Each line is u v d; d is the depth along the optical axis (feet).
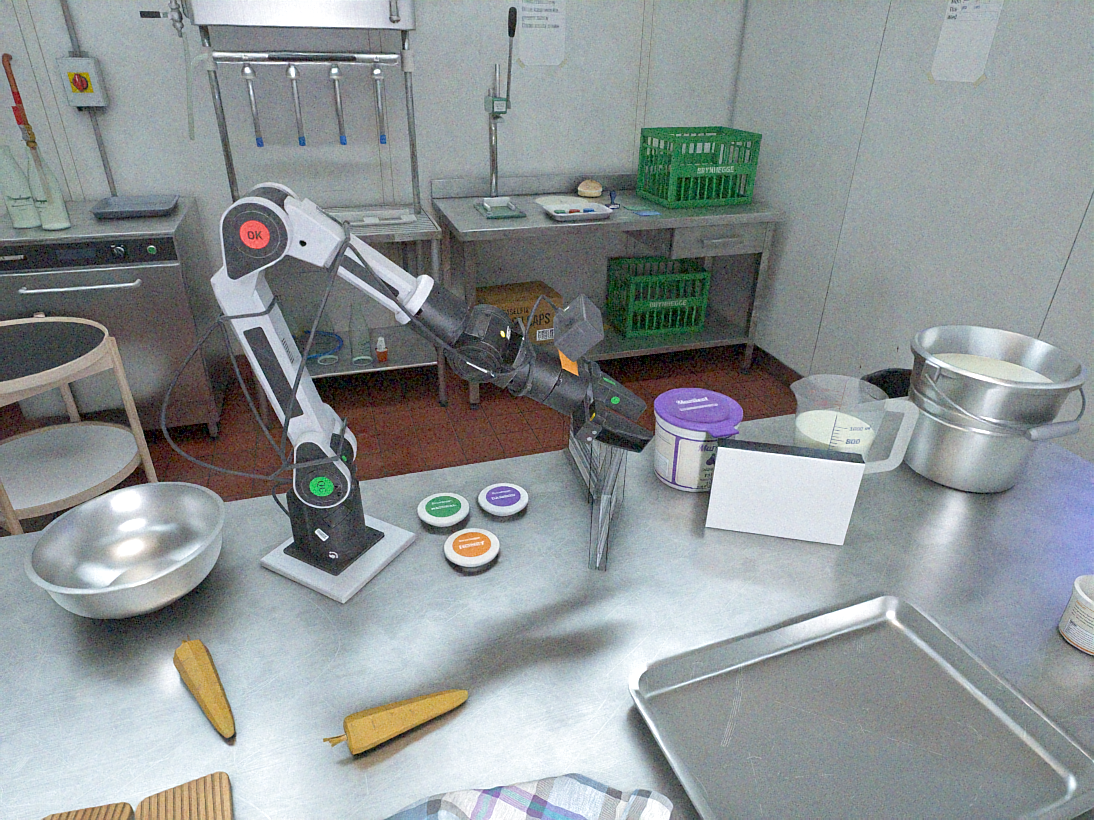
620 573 2.791
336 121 9.519
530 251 11.253
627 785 1.994
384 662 2.372
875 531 3.062
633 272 12.013
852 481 2.816
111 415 8.413
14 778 1.981
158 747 2.075
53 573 2.523
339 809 1.918
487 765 2.042
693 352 11.940
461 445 9.067
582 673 2.345
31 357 6.667
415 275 10.847
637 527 3.058
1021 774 2.040
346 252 2.231
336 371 9.393
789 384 10.707
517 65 9.907
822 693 2.283
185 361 2.284
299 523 2.757
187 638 2.452
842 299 9.373
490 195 9.690
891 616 2.575
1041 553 2.947
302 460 2.477
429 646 2.438
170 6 7.772
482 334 2.401
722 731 2.151
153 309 7.915
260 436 9.184
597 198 10.504
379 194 10.129
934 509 3.216
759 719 2.191
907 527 3.092
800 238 10.033
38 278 7.421
